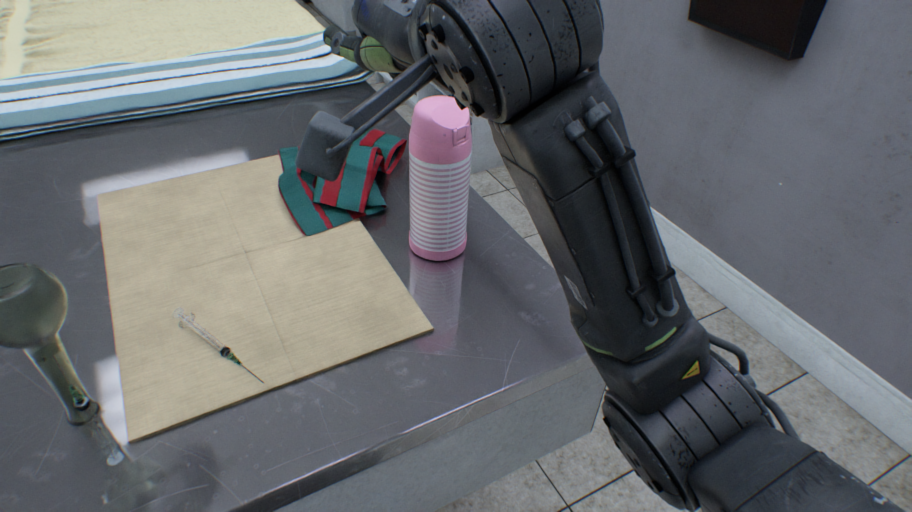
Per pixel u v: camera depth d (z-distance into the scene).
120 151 0.881
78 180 0.816
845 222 1.556
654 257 0.306
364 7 0.383
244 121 0.968
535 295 0.666
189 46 1.175
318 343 0.594
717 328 1.903
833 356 1.682
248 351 0.583
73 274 0.668
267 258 0.694
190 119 0.967
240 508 0.466
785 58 1.512
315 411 0.536
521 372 0.579
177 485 0.477
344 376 0.568
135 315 0.616
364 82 1.105
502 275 0.691
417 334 0.609
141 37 1.209
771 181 1.716
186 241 0.714
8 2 1.361
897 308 1.499
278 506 0.490
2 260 0.682
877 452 1.565
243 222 0.747
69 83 0.961
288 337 0.599
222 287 0.653
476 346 0.604
